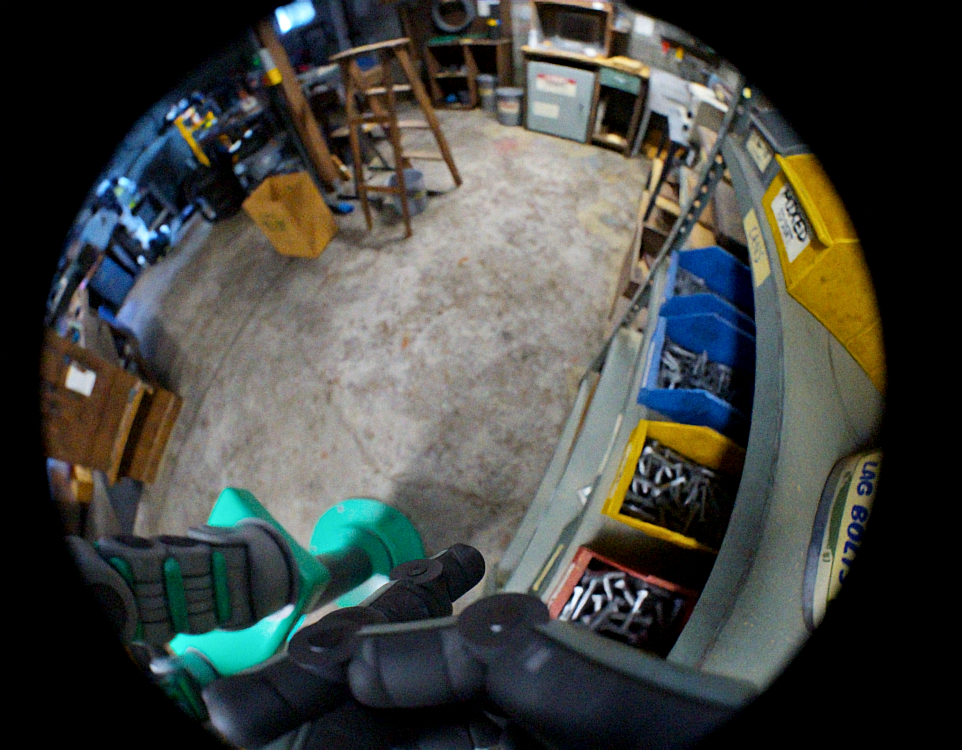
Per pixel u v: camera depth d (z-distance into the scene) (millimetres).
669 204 1142
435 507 1214
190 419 1495
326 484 1287
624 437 440
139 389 1109
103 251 1759
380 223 1787
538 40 1298
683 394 357
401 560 1111
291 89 1079
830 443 94
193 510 1297
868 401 90
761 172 165
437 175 1915
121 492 1388
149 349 1807
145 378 1484
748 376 403
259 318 1657
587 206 1677
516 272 1539
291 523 1239
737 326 378
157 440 1383
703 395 331
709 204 704
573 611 338
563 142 1987
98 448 916
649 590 341
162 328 1853
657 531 314
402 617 66
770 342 134
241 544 319
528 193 1754
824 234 74
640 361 475
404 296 1560
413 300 1545
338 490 1273
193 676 242
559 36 1249
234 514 416
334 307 1595
